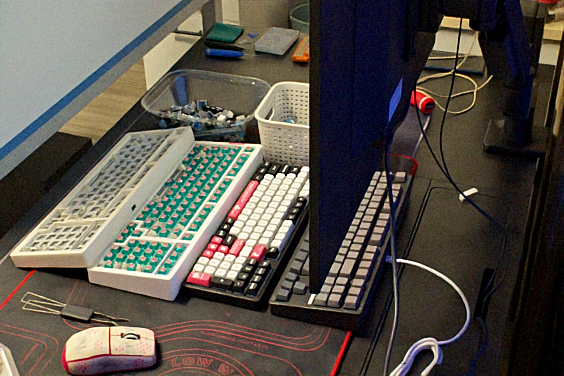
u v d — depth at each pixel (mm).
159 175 1488
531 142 1611
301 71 1906
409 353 1175
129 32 1817
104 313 1263
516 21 1207
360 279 1245
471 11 1124
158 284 1270
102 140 1681
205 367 1171
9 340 1221
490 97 1790
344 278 1252
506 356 2216
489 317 1250
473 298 1284
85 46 1671
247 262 1305
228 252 1338
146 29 1895
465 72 1879
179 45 3229
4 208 2119
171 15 1992
